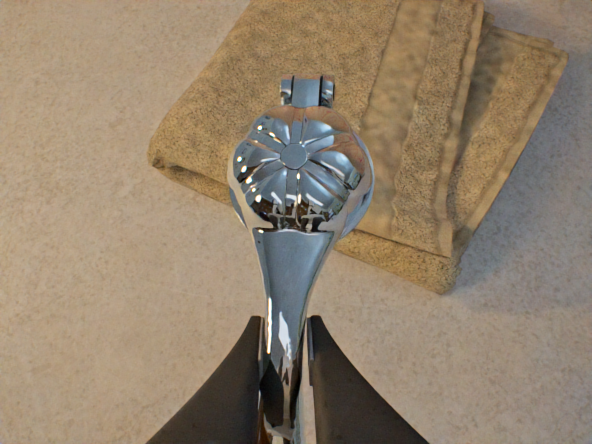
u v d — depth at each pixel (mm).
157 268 301
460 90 317
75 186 332
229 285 294
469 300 282
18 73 383
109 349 280
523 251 293
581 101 341
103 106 362
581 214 302
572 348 266
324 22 346
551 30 373
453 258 267
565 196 308
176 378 271
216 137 296
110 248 309
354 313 282
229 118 305
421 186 289
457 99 315
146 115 356
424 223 261
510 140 301
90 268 304
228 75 319
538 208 306
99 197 327
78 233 315
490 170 293
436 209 279
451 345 271
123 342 281
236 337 279
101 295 295
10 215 324
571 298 279
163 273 300
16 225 320
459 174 296
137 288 296
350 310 283
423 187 289
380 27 340
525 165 320
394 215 263
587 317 273
